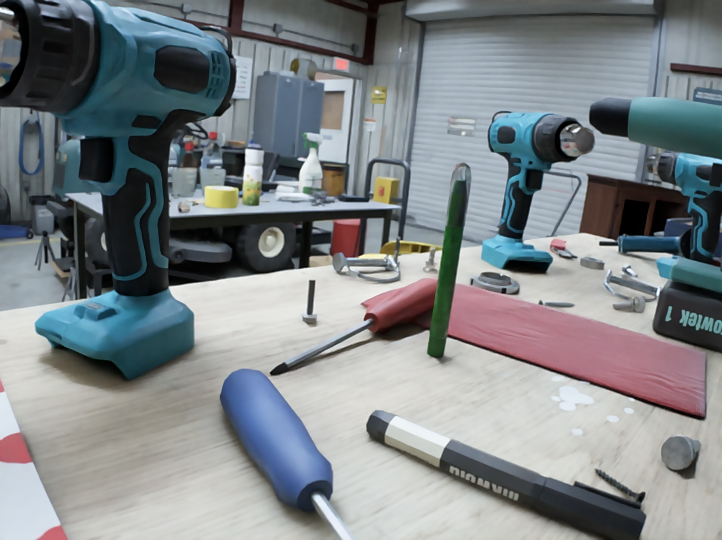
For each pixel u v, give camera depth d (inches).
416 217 269.19
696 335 16.96
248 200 66.95
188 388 11.03
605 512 7.25
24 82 7.68
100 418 9.34
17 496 6.66
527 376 13.48
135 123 10.66
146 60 9.72
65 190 111.64
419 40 250.99
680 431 10.86
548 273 26.66
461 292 20.00
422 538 7.28
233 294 17.85
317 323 15.93
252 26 226.97
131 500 7.28
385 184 89.27
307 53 253.11
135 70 9.60
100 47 8.61
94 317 11.04
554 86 205.13
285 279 20.38
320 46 258.09
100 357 10.29
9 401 9.27
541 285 23.83
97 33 8.48
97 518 6.74
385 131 281.29
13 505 6.46
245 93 234.40
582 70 195.11
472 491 8.51
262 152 66.02
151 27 9.94
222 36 217.31
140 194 11.37
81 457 8.07
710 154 16.51
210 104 12.45
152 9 190.81
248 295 17.92
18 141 168.87
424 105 257.43
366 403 11.31
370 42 277.13
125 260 11.72
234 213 60.47
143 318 11.73
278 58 241.92
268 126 234.24
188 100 11.61
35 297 110.11
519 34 213.36
